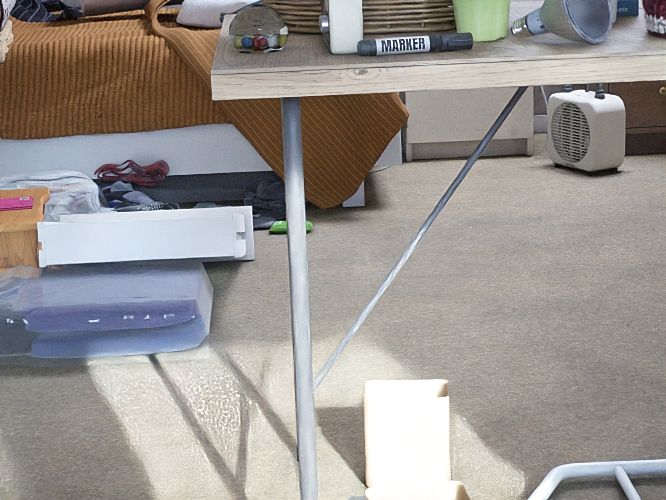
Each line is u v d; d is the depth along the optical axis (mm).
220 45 1908
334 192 4039
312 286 3385
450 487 1959
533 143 4885
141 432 2567
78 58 3960
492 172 4480
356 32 1769
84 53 3962
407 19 1948
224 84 1698
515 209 4019
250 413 2634
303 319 1806
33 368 2913
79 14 4686
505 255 3576
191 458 2448
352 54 1776
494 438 2480
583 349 2895
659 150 4653
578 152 4400
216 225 3157
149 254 3154
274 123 3981
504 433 2500
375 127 3967
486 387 2714
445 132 4643
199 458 2447
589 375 2754
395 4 1996
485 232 3794
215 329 3107
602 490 2266
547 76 1712
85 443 2529
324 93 1706
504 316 3116
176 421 2611
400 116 3951
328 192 4043
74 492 2335
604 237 3701
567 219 3891
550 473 2264
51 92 3975
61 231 3147
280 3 1994
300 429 1846
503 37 1856
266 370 2849
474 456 2411
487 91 4615
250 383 2783
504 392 2686
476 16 1833
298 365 1823
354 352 2931
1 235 3287
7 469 2434
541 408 2603
